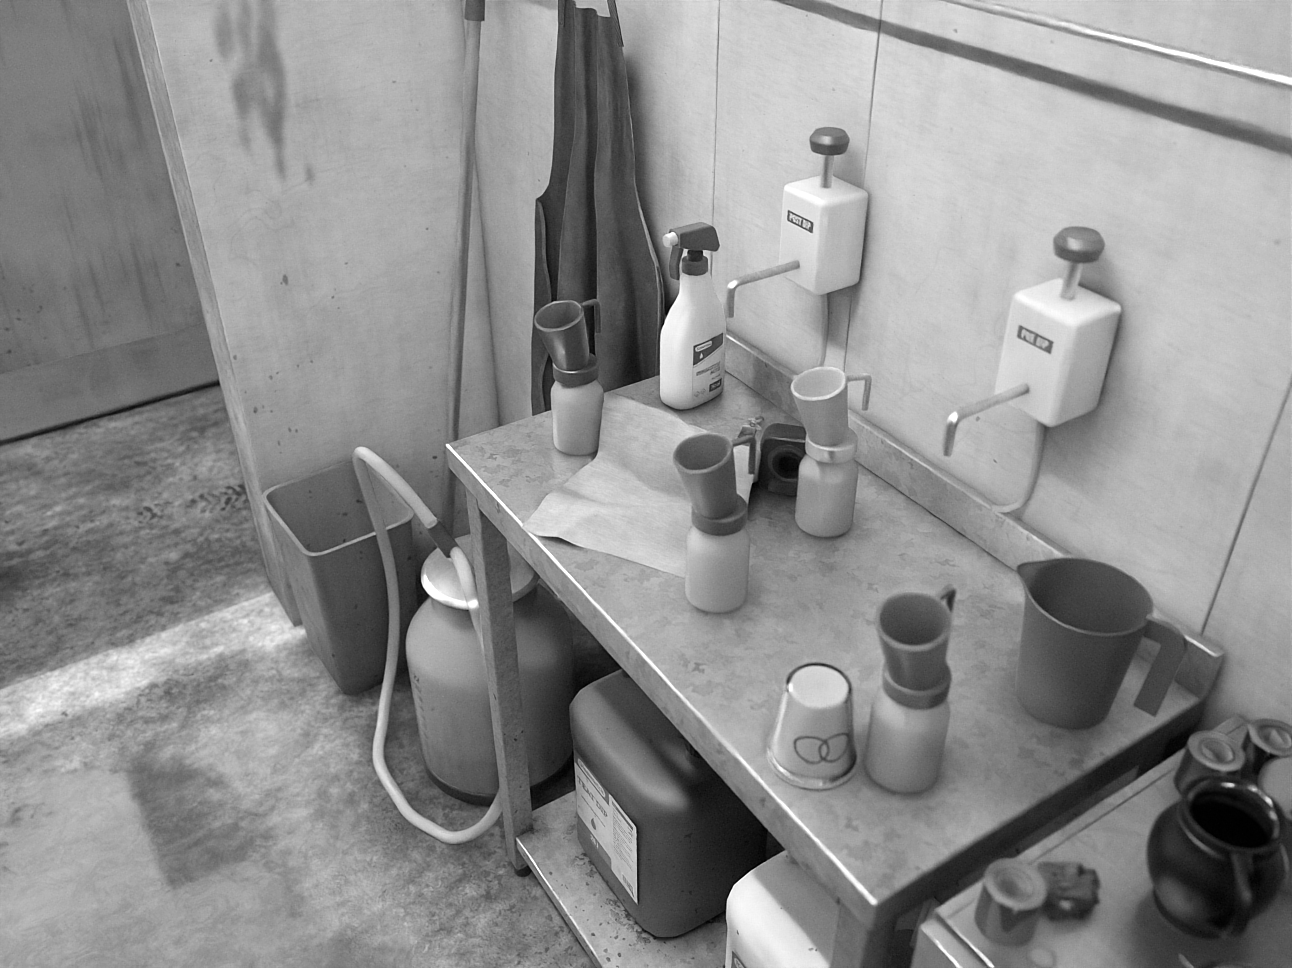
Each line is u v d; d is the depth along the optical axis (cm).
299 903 202.2
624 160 171.9
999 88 116.2
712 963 178.9
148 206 316.0
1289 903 97.4
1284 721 111.1
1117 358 114.3
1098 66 106.0
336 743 232.7
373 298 232.7
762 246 158.4
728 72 152.8
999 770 109.5
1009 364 116.6
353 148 215.7
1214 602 113.7
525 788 193.7
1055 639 107.7
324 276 224.7
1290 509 103.5
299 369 231.3
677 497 146.0
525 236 222.3
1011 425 129.3
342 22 203.7
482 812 218.1
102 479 310.9
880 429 148.2
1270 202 96.3
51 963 193.0
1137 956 93.4
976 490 137.5
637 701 179.7
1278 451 102.8
